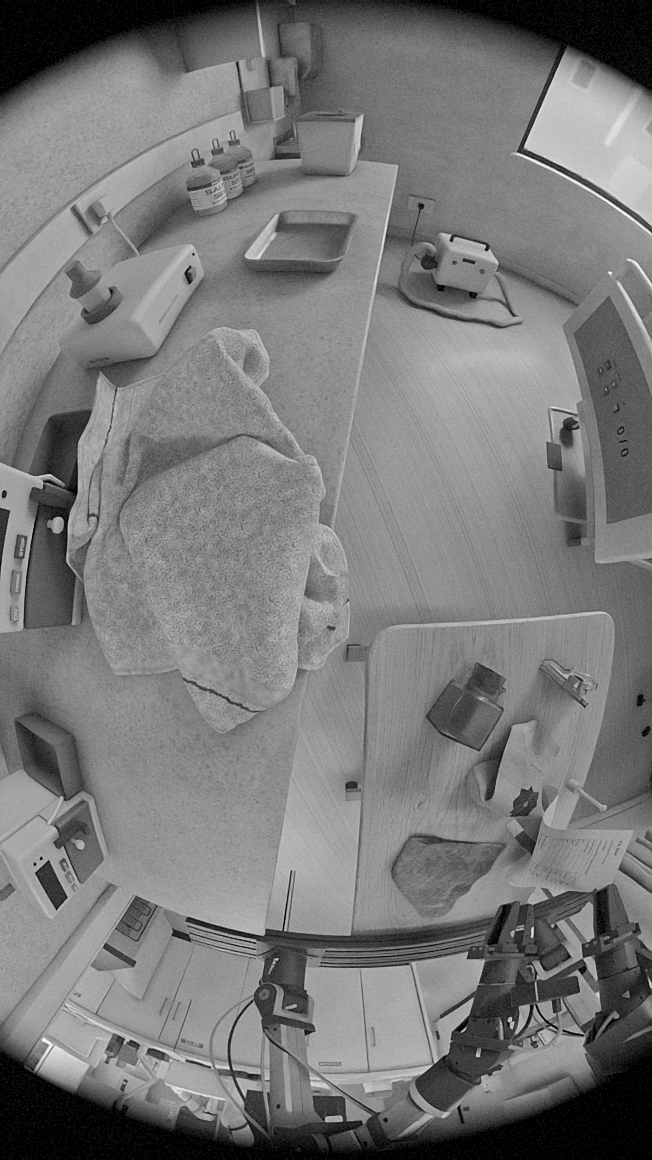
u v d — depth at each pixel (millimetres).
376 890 356
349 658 1127
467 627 376
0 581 188
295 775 1194
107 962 345
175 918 1125
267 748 325
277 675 296
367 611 1223
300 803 1188
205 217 369
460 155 494
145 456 319
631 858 533
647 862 452
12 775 247
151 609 300
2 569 189
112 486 292
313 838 1177
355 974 943
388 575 1229
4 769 311
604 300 479
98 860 275
